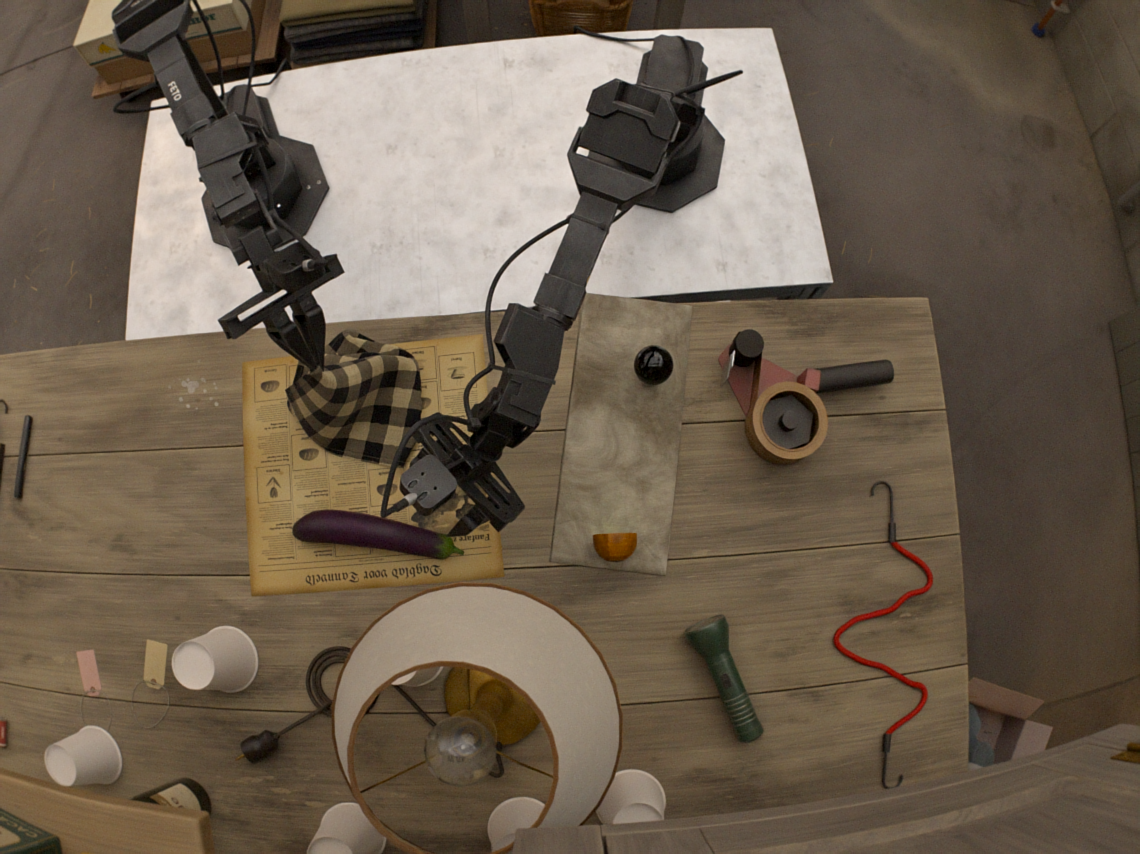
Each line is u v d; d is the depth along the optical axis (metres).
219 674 0.910
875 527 1.049
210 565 1.034
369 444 1.067
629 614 1.026
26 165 2.114
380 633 0.724
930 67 2.179
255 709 0.997
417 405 1.061
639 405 1.078
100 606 1.019
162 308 1.186
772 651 1.017
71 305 2.014
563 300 0.846
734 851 0.459
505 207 1.218
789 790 0.979
